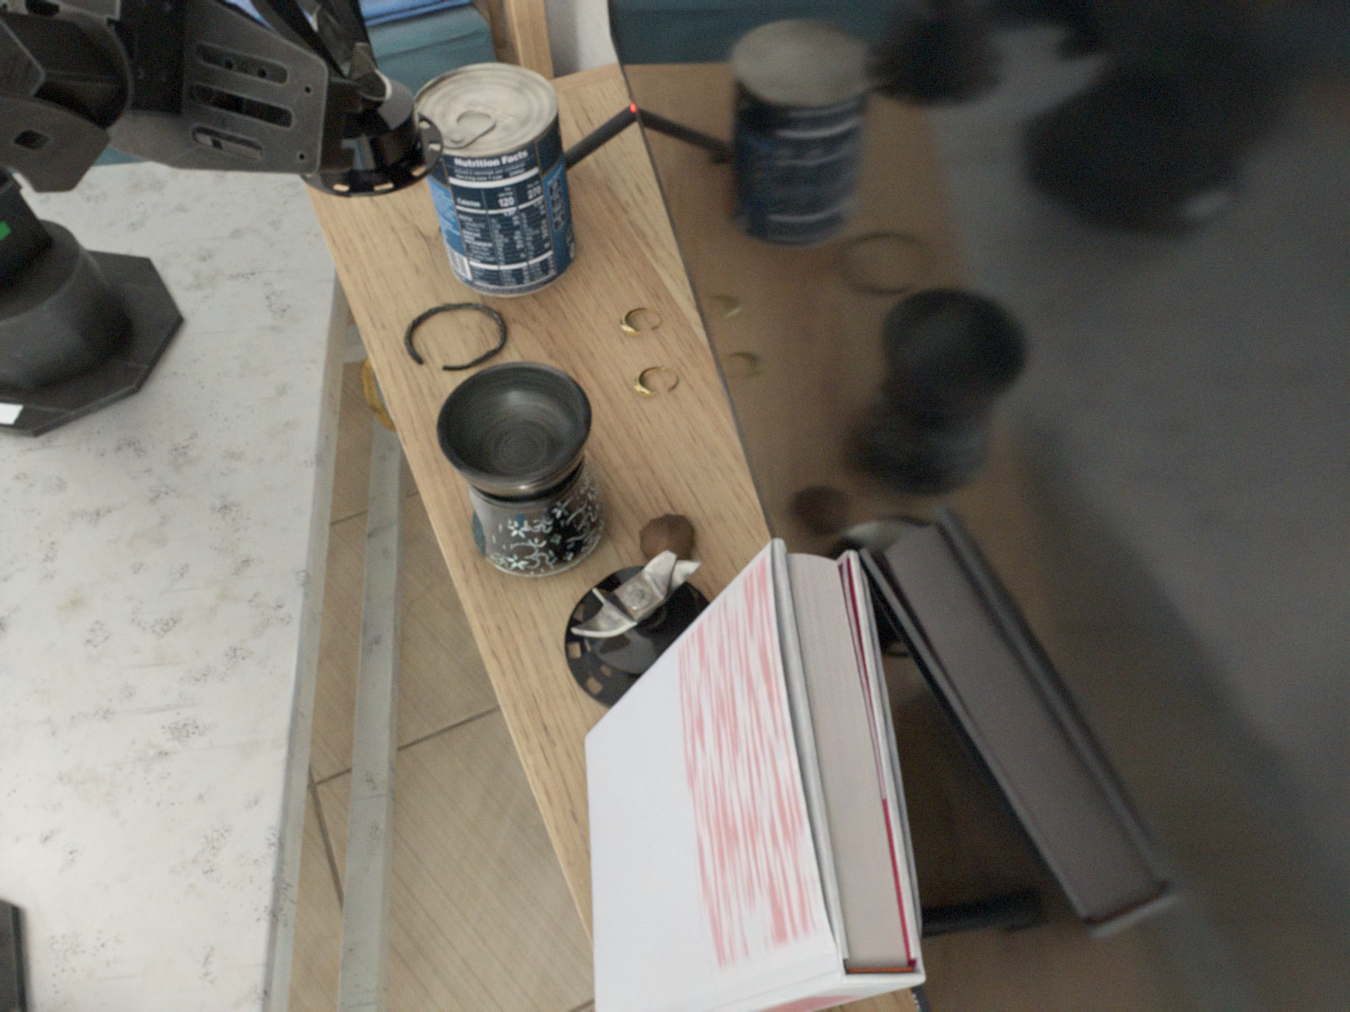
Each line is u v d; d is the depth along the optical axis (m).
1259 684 0.144
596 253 0.678
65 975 0.582
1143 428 0.161
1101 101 0.155
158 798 0.639
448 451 0.463
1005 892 0.262
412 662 1.187
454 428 0.483
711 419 0.598
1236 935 0.162
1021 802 0.240
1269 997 0.157
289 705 0.673
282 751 0.655
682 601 0.496
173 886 0.608
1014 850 0.250
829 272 0.311
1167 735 0.171
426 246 0.685
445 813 1.087
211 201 0.959
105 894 0.606
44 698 0.678
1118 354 0.164
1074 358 0.178
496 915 1.028
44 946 0.591
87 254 0.824
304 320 0.870
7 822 0.632
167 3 0.364
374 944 0.822
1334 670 0.129
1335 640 0.128
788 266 0.357
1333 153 0.114
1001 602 0.229
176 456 0.790
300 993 0.990
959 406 0.232
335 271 0.907
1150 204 0.148
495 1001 0.984
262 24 0.475
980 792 0.266
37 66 0.321
